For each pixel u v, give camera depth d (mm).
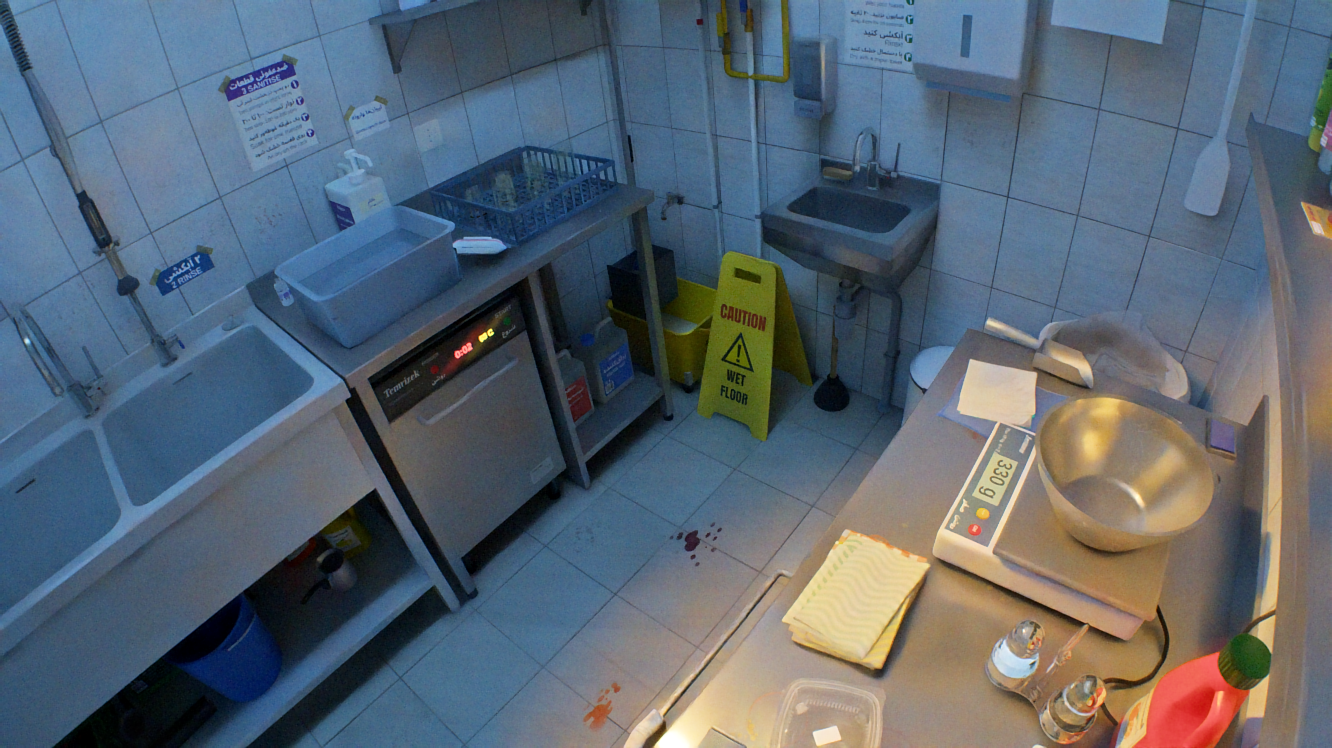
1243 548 809
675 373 2502
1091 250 1643
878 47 1708
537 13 2028
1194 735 488
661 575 1914
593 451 2143
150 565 1023
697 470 2242
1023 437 980
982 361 1245
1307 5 988
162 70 1203
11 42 753
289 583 1692
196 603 1124
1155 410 814
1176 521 733
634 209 1868
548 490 2213
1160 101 1322
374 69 1660
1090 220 1601
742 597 1834
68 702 904
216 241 1465
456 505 1745
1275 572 673
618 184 1968
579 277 2656
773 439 2332
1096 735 663
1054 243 1704
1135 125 1393
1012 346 1274
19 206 1030
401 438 1526
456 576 1796
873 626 805
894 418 2364
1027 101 1539
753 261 2112
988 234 1822
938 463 1048
